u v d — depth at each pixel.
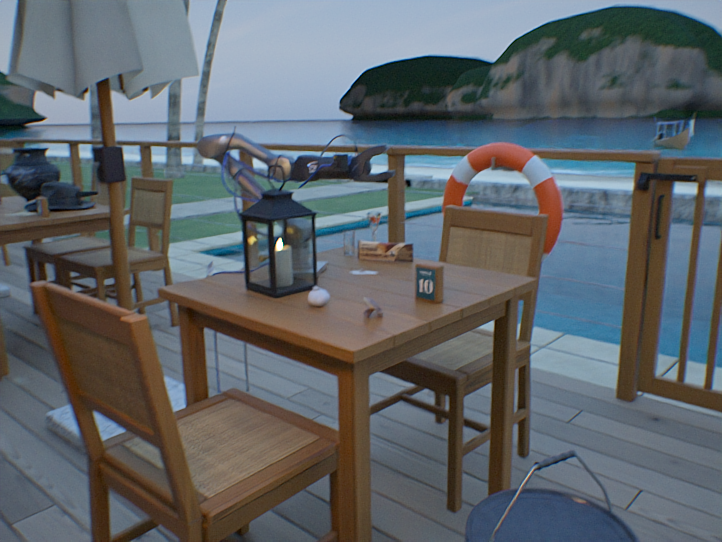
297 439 1.512
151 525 1.624
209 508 1.243
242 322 1.485
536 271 2.116
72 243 4.023
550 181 2.635
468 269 1.889
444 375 1.876
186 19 2.265
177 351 3.371
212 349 3.392
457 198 2.955
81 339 1.284
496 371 1.821
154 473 1.370
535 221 2.114
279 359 3.241
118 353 1.185
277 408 1.670
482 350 2.068
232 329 1.603
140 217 3.815
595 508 1.311
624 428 2.468
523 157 2.687
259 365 3.161
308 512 1.972
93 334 1.232
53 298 1.293
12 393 2.879
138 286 3.973
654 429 2.456
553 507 1.321
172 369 3.130
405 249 1.981
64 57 2.091
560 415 2.583
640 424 2.498
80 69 2.084
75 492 2.099
